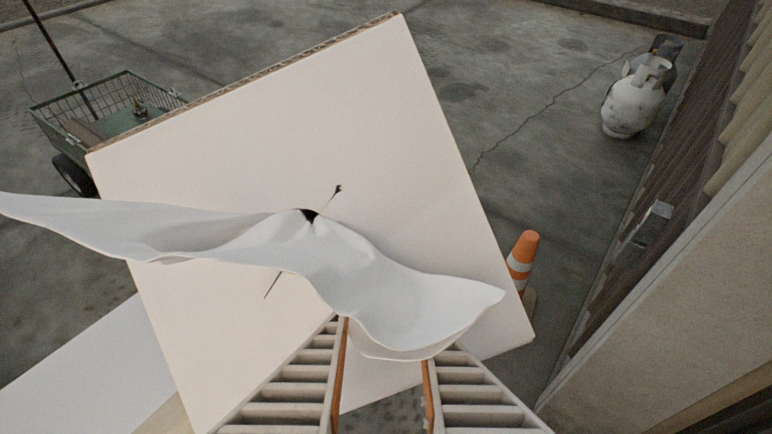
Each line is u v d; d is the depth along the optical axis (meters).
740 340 0.737
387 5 4.084
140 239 0.122
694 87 2.244
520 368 1.546
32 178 2.241
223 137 0.217
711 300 0.723
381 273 0.140
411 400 1.460
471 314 0.110
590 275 1.848
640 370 0.934
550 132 2.614
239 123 0.217
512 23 3.815
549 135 2.592
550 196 2.203
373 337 0.093
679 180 1.281
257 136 0.216
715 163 0.913
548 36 3.625
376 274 0.135
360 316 0.095
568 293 1.780
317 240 0.151
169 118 0.222
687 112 1.944
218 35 3.540
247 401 0.119
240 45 3.414
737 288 0.682
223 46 3.395
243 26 3.680
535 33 3.666
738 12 2.286
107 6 3.942
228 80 3.011
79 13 3.813
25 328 1.632
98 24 3.653
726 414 0.942
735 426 0.970
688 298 0.748
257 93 0.216
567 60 3.310
